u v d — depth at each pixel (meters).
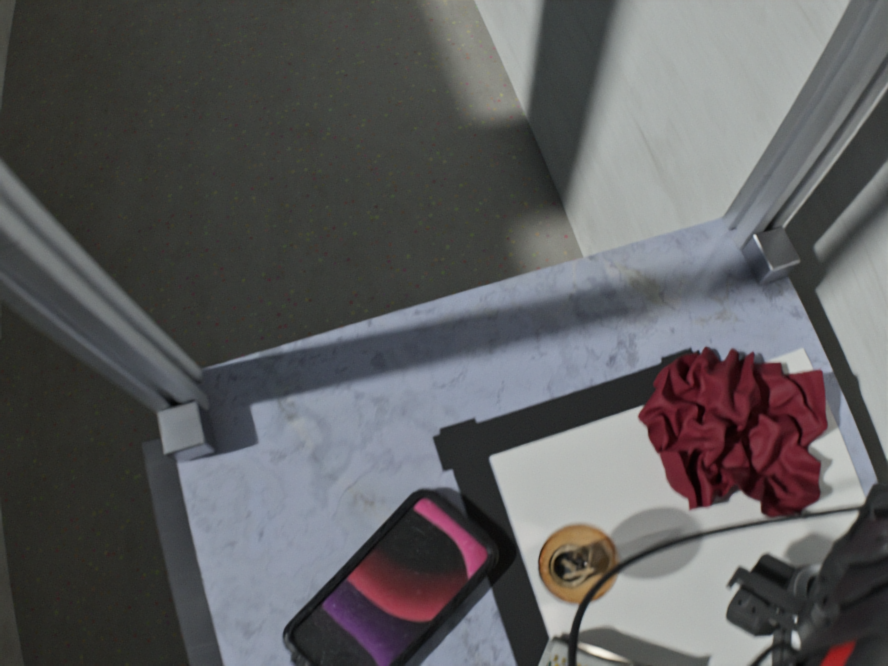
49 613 1.277
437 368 0.629
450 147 1.632
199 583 0.570
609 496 0.580
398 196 1.588
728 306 0.639
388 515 0.584
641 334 0.633
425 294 1.499
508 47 1.631
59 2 1.909
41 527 1.342
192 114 1.703
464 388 0.621
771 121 0.700
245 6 1.837
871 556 0.289
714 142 0.839
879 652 0.214
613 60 1.068
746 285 0.646
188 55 1.779
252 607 0.559
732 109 0.773
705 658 0.526
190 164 1.646
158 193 1.621
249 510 0.589
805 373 0.585
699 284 0.649
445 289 1.501
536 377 0.622
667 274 0.653
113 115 1.718
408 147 1.636
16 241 0.323
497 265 1.517
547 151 1.568
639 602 0.546
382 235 1.554
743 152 0.778
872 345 0.622
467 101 1.680
